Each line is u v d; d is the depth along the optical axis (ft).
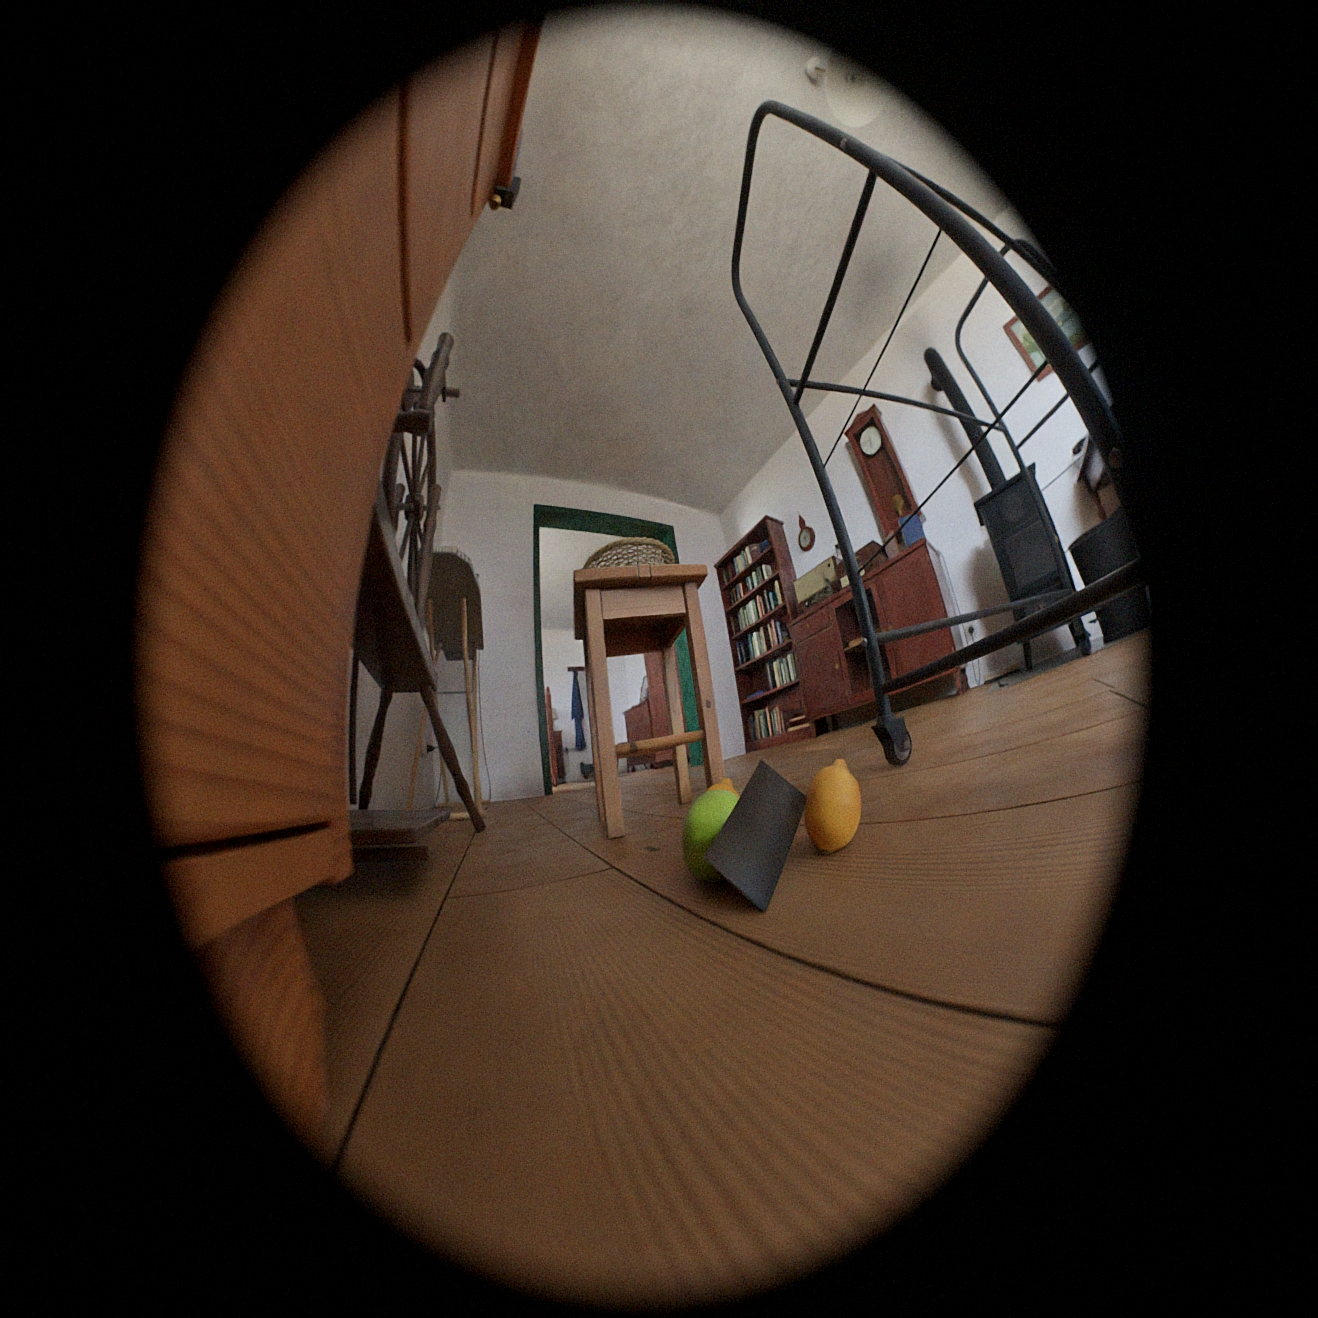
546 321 5.531
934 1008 0.236
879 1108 0.166
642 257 4.685
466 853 1.802
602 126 2.612
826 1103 0.201
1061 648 3.071
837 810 0.865
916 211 3.044
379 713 2.199
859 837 0.922
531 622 8.539
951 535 5.176
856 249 4.144
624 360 6.776
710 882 0.992
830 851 0.880
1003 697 2.134
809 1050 0.280
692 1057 0.330
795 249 4.427
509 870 1.429
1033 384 2.871
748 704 11.197
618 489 10.922
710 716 2.267
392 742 3.765
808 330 6.097
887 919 0.465
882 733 1.730
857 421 6.687
